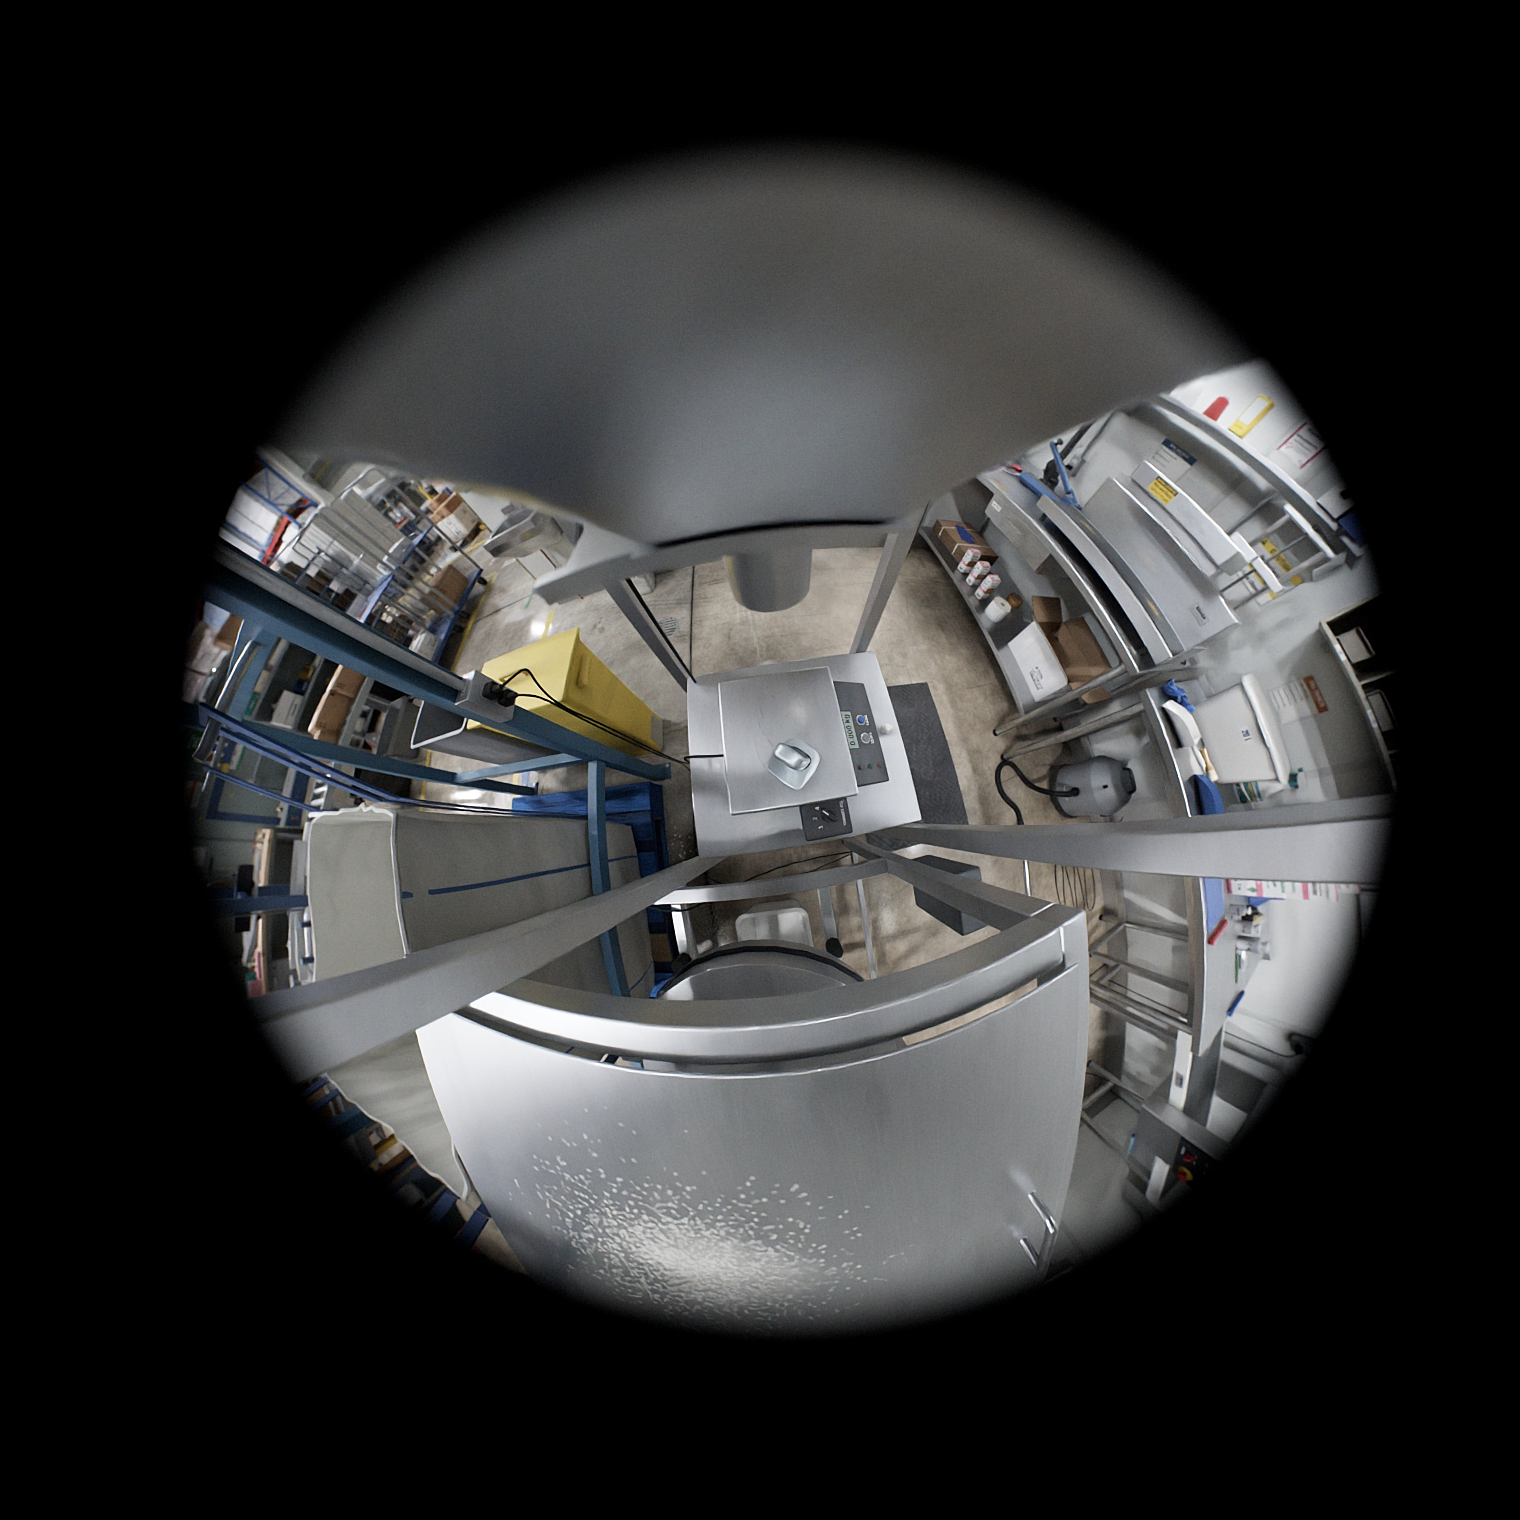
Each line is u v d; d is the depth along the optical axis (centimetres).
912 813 58.8
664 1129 9.1
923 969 17.5
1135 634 57.6
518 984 15.3
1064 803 113.5
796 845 57.1
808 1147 8.9
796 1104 10.6
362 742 128.0
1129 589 51.9
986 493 135.5
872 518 8.5
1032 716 108.5
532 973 38.6
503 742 82.2
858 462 5.4
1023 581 146.5
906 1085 10.8
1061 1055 9.8
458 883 31.1
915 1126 9.2
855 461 5.3
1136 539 51.9
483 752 85.8
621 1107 9.6
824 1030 13.9
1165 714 47.5
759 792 51.0
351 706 82.8
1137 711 56.5
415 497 219.0
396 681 21.3
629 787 117.7
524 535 91.9
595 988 54.9
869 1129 9.4
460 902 29.8
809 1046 13.4
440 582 144.1
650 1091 10.5
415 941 18.4
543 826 60.2
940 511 154.9
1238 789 35.3
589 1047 12.4
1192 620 41.2
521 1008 12.8
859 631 65.7
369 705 114.1
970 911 29.4
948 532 150.1
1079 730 82.5
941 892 37.4
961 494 139.2
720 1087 11.1
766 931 110.2
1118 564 56.3
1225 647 39.3
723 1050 13.2
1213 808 32.4
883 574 45.8
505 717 41.5
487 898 36.1
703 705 67.4
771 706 56.4
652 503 5.8
